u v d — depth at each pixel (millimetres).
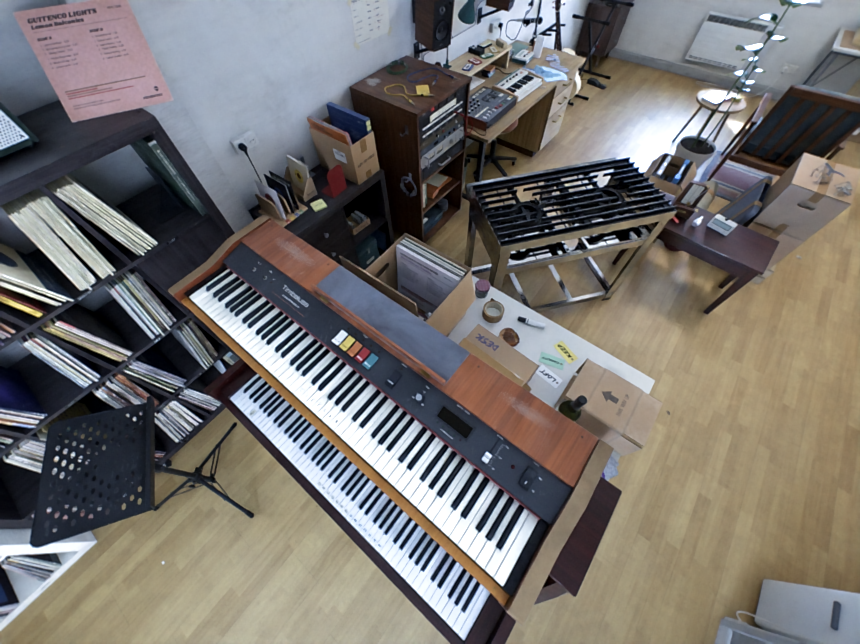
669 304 2494
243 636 1570
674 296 2530
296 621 1595
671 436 2001
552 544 721
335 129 1865
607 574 1664
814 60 3623
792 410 2067
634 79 4313
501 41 2761
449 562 1124
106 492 1268
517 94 2612
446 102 2080
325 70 1945
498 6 2545
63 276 1272
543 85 2774
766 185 2471
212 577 1690
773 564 1671
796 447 1955
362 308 1027
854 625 1214
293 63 1786
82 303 1587
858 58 3109
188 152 1525
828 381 2159
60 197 1060
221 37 1491
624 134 3668
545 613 1591
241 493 1887
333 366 982
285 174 2040
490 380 897
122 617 1615
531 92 2717
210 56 1495
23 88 1142
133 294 1377
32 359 1497
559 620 1577
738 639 1452
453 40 2636
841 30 3314
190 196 1356
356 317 979
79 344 1318
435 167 2354
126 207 1474
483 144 2460
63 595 1664
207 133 1641
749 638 1413
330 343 997
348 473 1278
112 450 1351
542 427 829
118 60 1114
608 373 1270
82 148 1031
